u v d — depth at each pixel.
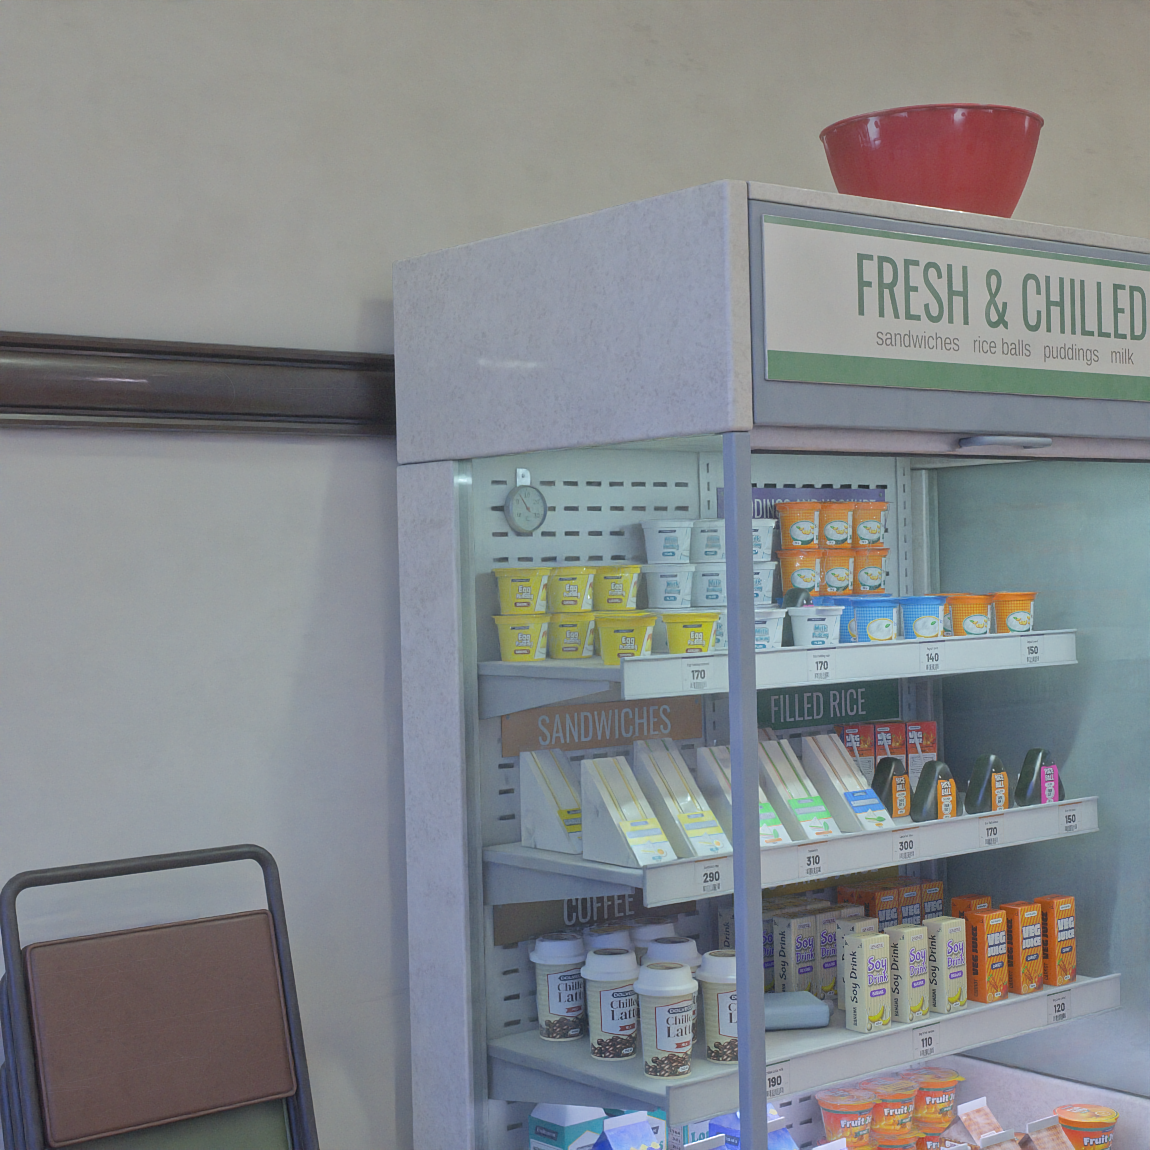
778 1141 2.302
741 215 2.038
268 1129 2.277
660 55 2.887
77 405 2.280
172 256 2.380
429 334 2.449
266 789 2.454
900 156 2.406
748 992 2.035
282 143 2.479
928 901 2.860
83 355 2.288
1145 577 2.749
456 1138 2.443
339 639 2.524
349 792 2.531
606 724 2.609
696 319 2.065
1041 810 2.660
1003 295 2.301
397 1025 2.574
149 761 2.353
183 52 2.393
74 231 2.300
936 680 2.990
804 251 2.091
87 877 2.192
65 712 2.286
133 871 2.228
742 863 2.036
